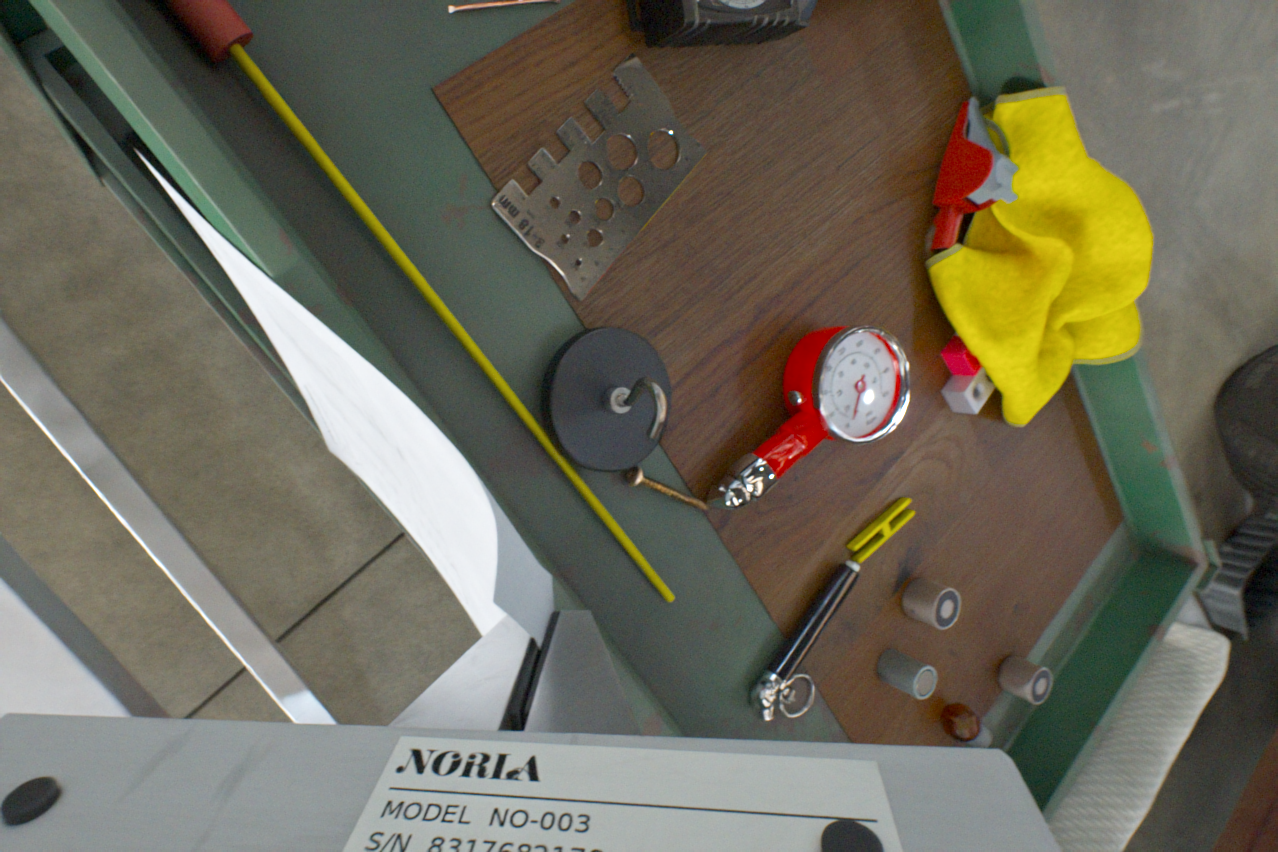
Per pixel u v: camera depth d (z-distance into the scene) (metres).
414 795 0.085
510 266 0.302
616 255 0.322
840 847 0.072
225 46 0.234
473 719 0.131
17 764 0.097
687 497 0.349
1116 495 0.546
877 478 0.417
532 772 0.086
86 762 0.096
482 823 0.080
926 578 0.446
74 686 0.375
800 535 0.392
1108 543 0.546
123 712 0.386
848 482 0.406
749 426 0.369
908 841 0.074
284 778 0.090
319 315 0.231
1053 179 0.424
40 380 0.749
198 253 0.499
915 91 0.406
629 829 0.078
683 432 0.349
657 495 0.347
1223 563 2.321
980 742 0.459
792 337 0.377
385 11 0.270
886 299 0.408
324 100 0.263
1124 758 0.519
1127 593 0.546
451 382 0.294
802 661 0.384
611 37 0.314
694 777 0.083
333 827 0.082
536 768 0.087
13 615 0.360
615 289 0.325
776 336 0.372
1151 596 0.535
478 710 0.134
